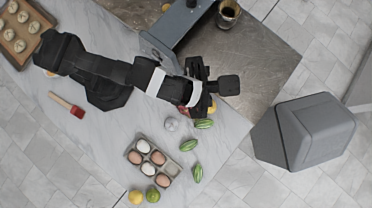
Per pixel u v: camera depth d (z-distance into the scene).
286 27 1.895
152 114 0.941
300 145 0.997
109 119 0.939
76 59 0.502
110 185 1.768
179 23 0.749
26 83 0.955
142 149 0.882
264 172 1.775
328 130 0.964
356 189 1.750
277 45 0.848
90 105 0.945
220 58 0.843
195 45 0.848
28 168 1.778
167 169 0.913
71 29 0.979
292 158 1.106
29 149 1.794
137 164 0.909
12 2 0.957
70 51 0.501
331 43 1.883
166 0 0.863
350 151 1.786
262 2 1.918
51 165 1.782
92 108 0.943
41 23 0.978
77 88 0.952
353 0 1.933
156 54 0.808
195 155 0.924
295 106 1.132
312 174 1.770
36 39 0.970
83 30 0.978
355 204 1.736
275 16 1.905
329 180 1.763
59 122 0.938
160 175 0.879
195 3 0.735
